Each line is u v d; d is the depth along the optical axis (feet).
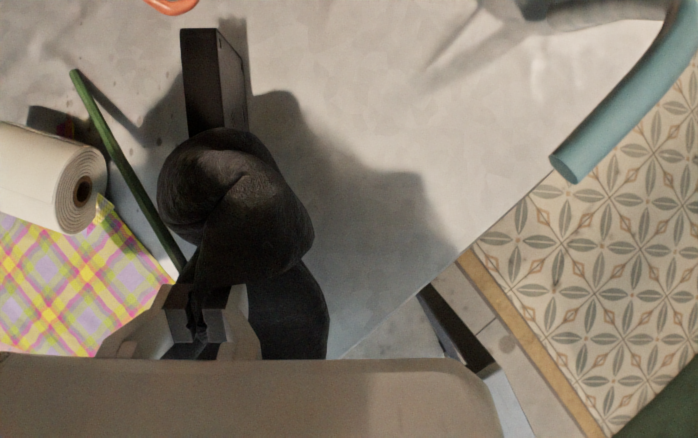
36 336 0.892
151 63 0.803
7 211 0.709
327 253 0.851
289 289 0.577
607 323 3.770
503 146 0.811
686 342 3.786
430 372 0.369
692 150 3.501
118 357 0.414
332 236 0.846
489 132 0.808
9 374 0.357
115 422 0.323
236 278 0.514
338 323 0.873
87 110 0.762
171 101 0.813
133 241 0.853
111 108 0.818
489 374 1.210
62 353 0.896
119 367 0.373
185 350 0.542
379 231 0.842
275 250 0.526
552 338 3.803
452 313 1.688
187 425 0.324
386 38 0.786
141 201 0.686
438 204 0.831
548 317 3.773
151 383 0.358
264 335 0.582
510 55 0.784
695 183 3.546
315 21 0.785
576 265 3.694
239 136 0.601
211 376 0.366
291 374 0.368
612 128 0.232
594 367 3.840
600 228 3.637
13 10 0.790
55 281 0.871
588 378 3.858
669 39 0.222
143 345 0.466
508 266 3.710
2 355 0.377
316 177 0.829
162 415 0.331
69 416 0.325
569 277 3.712
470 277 3.732
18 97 0.818
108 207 0.827
